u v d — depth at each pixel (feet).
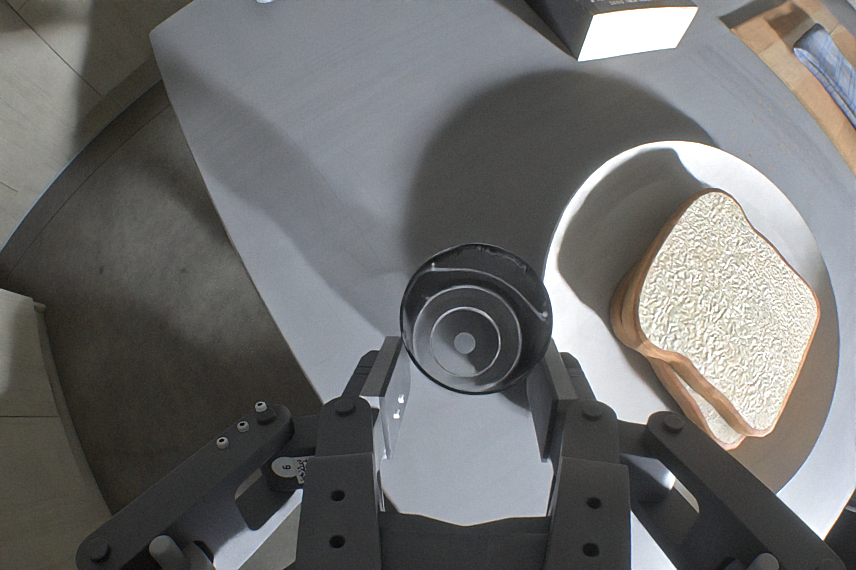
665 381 0.547
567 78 0.739
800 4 0.852
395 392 0.342
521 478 0.567
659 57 0.754
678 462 0.201
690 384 0.510
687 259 0.529
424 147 0.709
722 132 0.698
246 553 0.216
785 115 0.711
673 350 0.496
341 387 0.615
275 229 0.686
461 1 0.814
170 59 0.842
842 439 0.516
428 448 0.586
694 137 0.696
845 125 0.689
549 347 0.363
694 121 0.706
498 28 0.784
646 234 0.629
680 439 0.217
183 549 0.169
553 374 0.317
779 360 0.472
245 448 0.230
